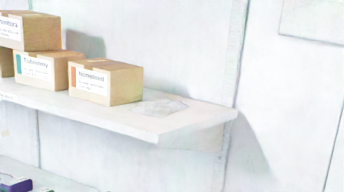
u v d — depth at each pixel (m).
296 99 1.035
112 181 1.391
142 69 1.057
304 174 1.085
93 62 1.050
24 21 1.059
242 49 1.057
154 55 1.175
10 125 1.531
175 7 1.104
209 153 1.192
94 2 1.210
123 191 1.383
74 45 1.290
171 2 1.104
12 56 1.162
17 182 1.317
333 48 0.961
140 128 0.907
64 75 1.098
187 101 1.122
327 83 0.991
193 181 1.246
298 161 1.082
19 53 1.096
